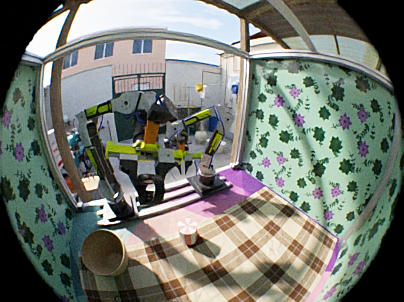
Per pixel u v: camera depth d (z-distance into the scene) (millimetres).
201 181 702
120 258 297
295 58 389
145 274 270
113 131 3515
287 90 505
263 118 689
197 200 644
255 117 739
